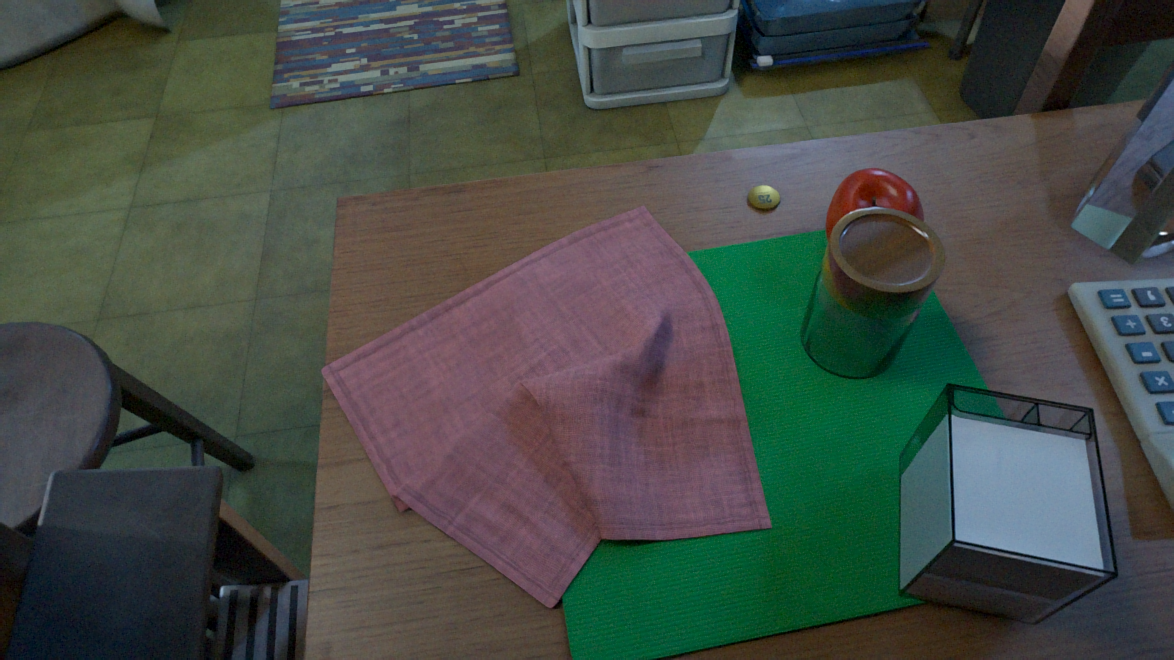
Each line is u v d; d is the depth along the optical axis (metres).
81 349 0.902
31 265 1.583
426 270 0.574
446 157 1.732
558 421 0.473
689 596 0.429
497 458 0.480
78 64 1.970
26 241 1.622
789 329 0.530
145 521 0.563
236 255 1.582
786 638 0.418
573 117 1.797
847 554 0.440
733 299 0.546
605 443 0.466
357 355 0.530
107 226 1.640
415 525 0.461
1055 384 0.503
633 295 0.543
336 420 0.503
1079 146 0.629
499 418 0.490
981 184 0.608
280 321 1.482
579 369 0.490
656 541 0.447
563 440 0.470
